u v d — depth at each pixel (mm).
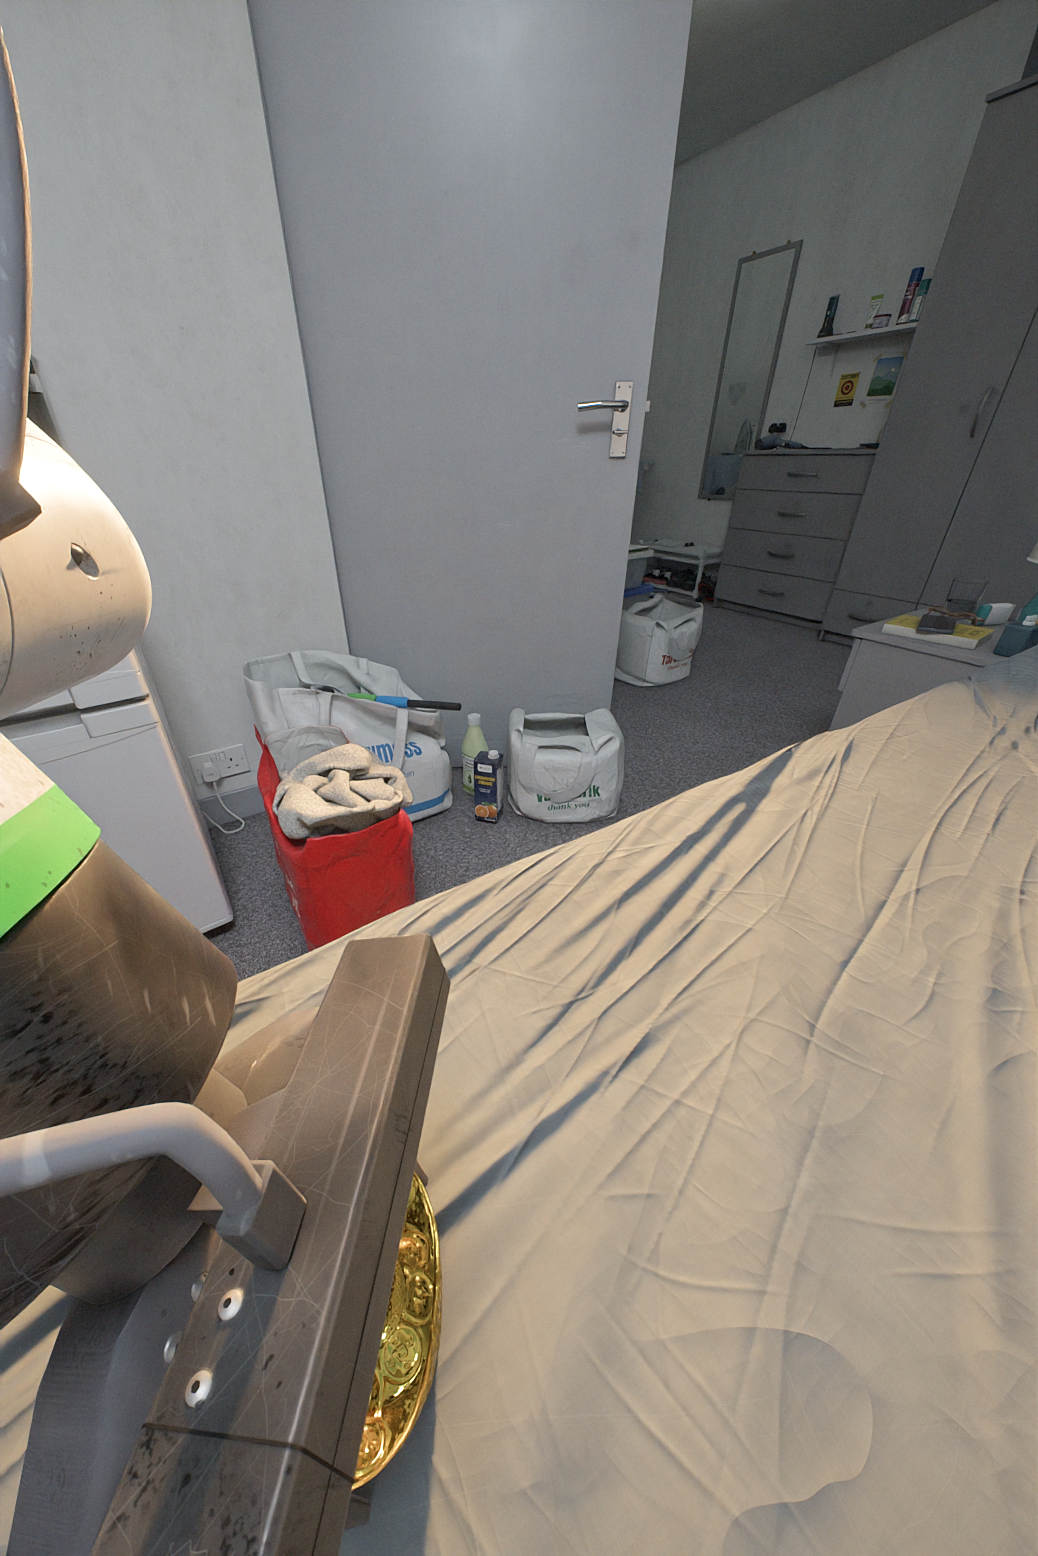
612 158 1084
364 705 1417
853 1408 186
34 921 100
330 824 990
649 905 392
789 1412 185
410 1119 138
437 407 1313
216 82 979
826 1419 184
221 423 1202
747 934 365
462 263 1174
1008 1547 163
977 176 1979
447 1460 179
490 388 1291
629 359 1254
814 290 2973
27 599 151
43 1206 93
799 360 3132
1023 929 365
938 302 2162
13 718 888
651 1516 169
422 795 1538
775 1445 179
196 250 1062
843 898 393
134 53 919
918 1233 228
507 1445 180
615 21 992
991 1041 298
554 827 1567
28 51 867
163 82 949
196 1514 80
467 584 1535
